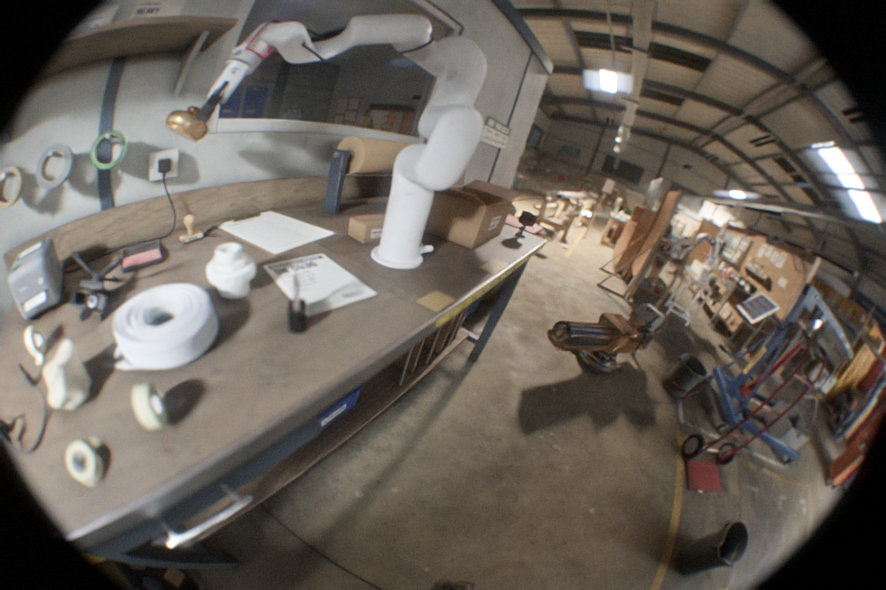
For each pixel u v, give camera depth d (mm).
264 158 738
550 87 8123
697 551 368
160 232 540
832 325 660
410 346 484
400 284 597
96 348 210
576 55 4644
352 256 664
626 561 521
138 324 238
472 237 873
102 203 349
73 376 132
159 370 248
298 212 872
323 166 955
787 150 2730
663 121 6884
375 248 709
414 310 524
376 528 694
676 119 6828
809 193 3251
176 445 179
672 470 1010
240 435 227
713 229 5005
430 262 729
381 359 411
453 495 888
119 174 361
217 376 282
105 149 281
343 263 623
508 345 1884
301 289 495
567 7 2674
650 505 810
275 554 469
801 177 3153
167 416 202
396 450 1042
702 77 2975
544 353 1881
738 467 910
